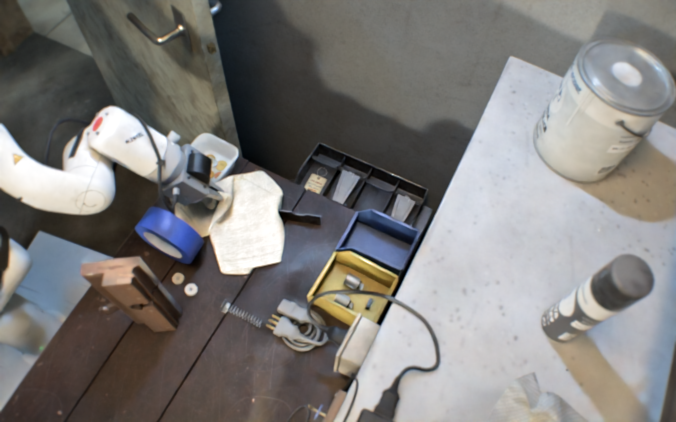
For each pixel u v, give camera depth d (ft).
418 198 4.873
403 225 2.960
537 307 2.359
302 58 4.155
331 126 4.769
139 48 3.992
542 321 2.297
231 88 5.038
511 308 2.350
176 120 4.603
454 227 2.539
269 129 5.350
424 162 4.542
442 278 2.404
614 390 2.183
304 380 2.724
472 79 3.482
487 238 2.520
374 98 4.148
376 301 2.955
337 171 4.839
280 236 3.057
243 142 5.869
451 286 2.387
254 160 6.116
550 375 2.206
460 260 2.454
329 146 5.072
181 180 2.608
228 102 3.589
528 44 3.026
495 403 2.136
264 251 3.035
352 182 4.758
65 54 7.335
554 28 2.846
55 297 3.454
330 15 3.611
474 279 2.410
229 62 4.683
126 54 4.412
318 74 4.230
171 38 2.989
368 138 4.648
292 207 3.229
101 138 2.287
